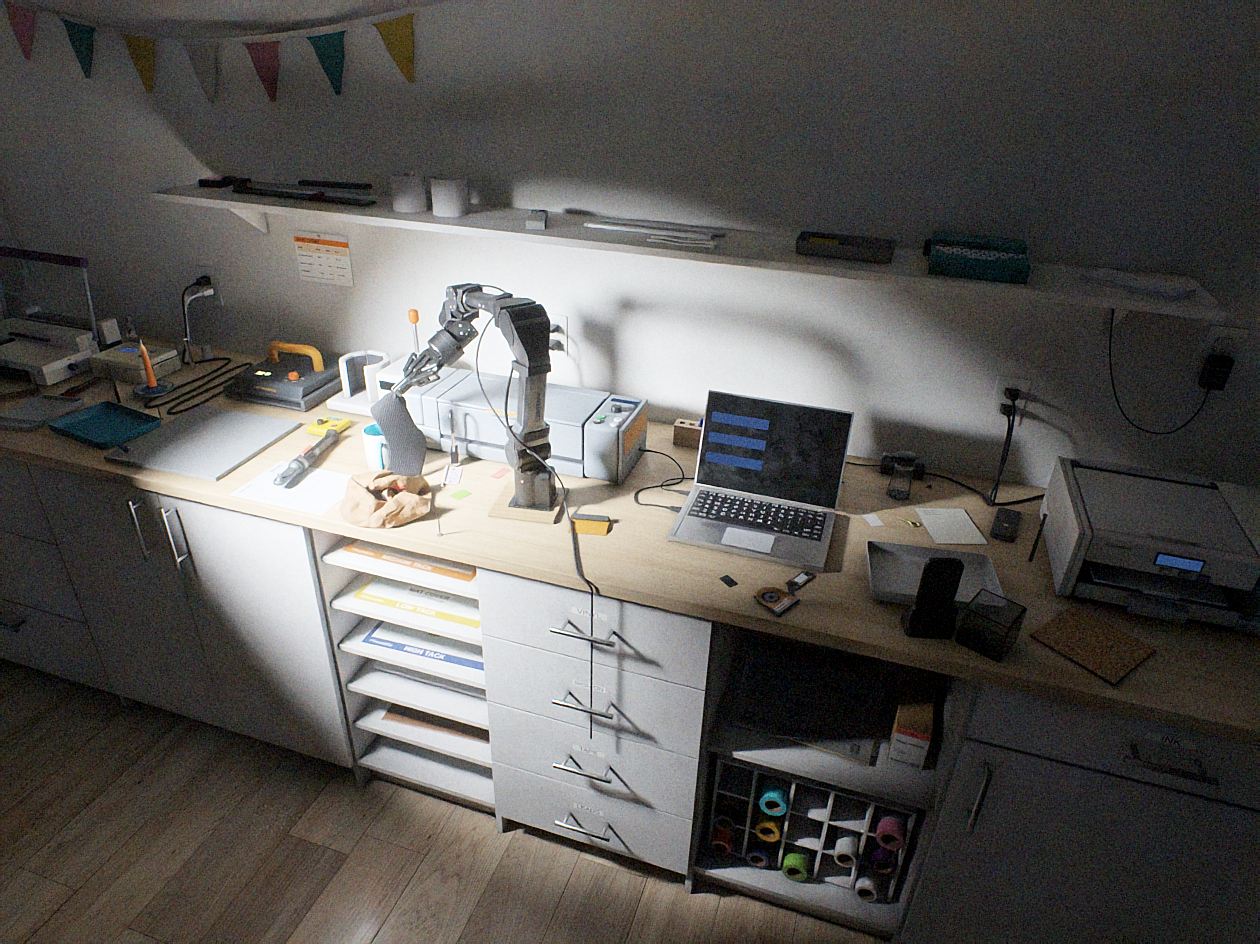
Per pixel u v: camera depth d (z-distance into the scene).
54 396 2.174
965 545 1.699
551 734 1.827
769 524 1.715
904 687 1.756
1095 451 1.861
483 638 1.754
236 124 2.177
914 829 1.815
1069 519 1.556
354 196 2.094
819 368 1.977
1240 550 1.439
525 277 2.114
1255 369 1.684
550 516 1.732
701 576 1.575
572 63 1.834
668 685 1.645
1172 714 1.299
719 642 1.617
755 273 1.921
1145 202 1.612
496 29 1.852
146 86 2.197
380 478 1.803
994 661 1.388
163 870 1.974
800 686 1.871
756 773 1.793
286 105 2.105
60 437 1.997
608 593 1.556
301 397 2.159
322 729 2.101
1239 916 1.462
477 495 1.816
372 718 2.108
